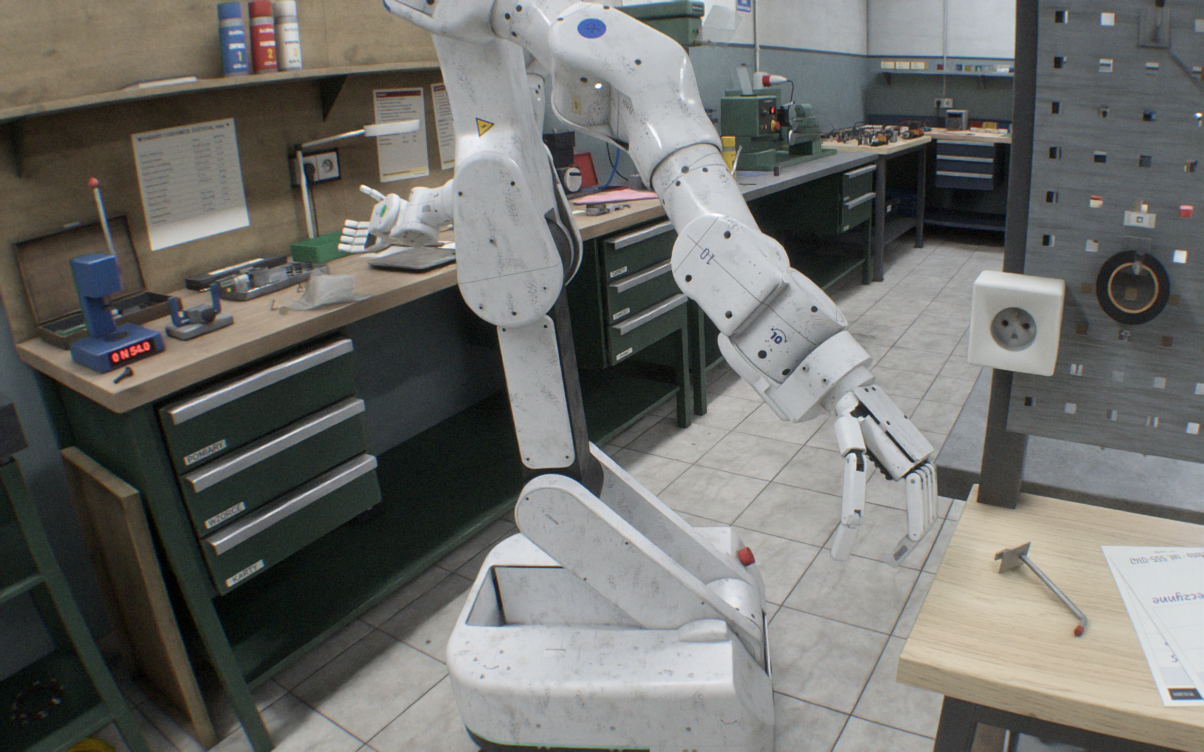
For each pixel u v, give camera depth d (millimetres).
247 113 1848
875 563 2147
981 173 6228
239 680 1393
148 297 1641
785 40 4912
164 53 1596
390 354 2508
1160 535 670
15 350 1418
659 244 2616
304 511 1505
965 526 710
